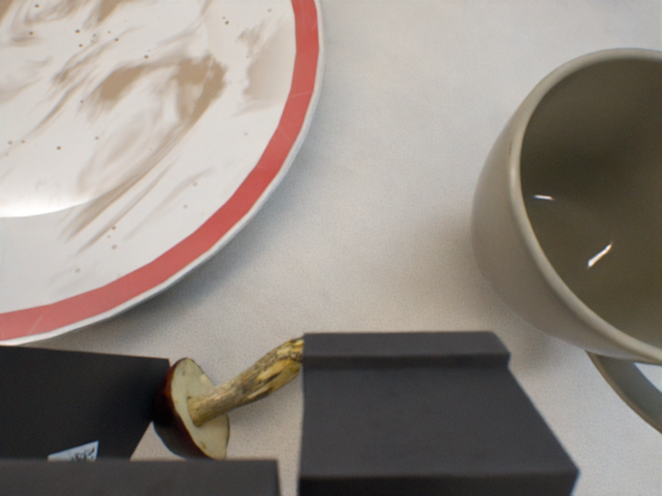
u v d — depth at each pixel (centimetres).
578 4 19.8
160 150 15.7
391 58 18.2
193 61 16.8
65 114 15.8
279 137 14.9
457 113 17.7
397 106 17.6
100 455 9.2
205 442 11.6
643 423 15.1
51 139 15.5
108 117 15.9
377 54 18.1
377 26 18.5
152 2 17.4
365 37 18.3
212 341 14.6
